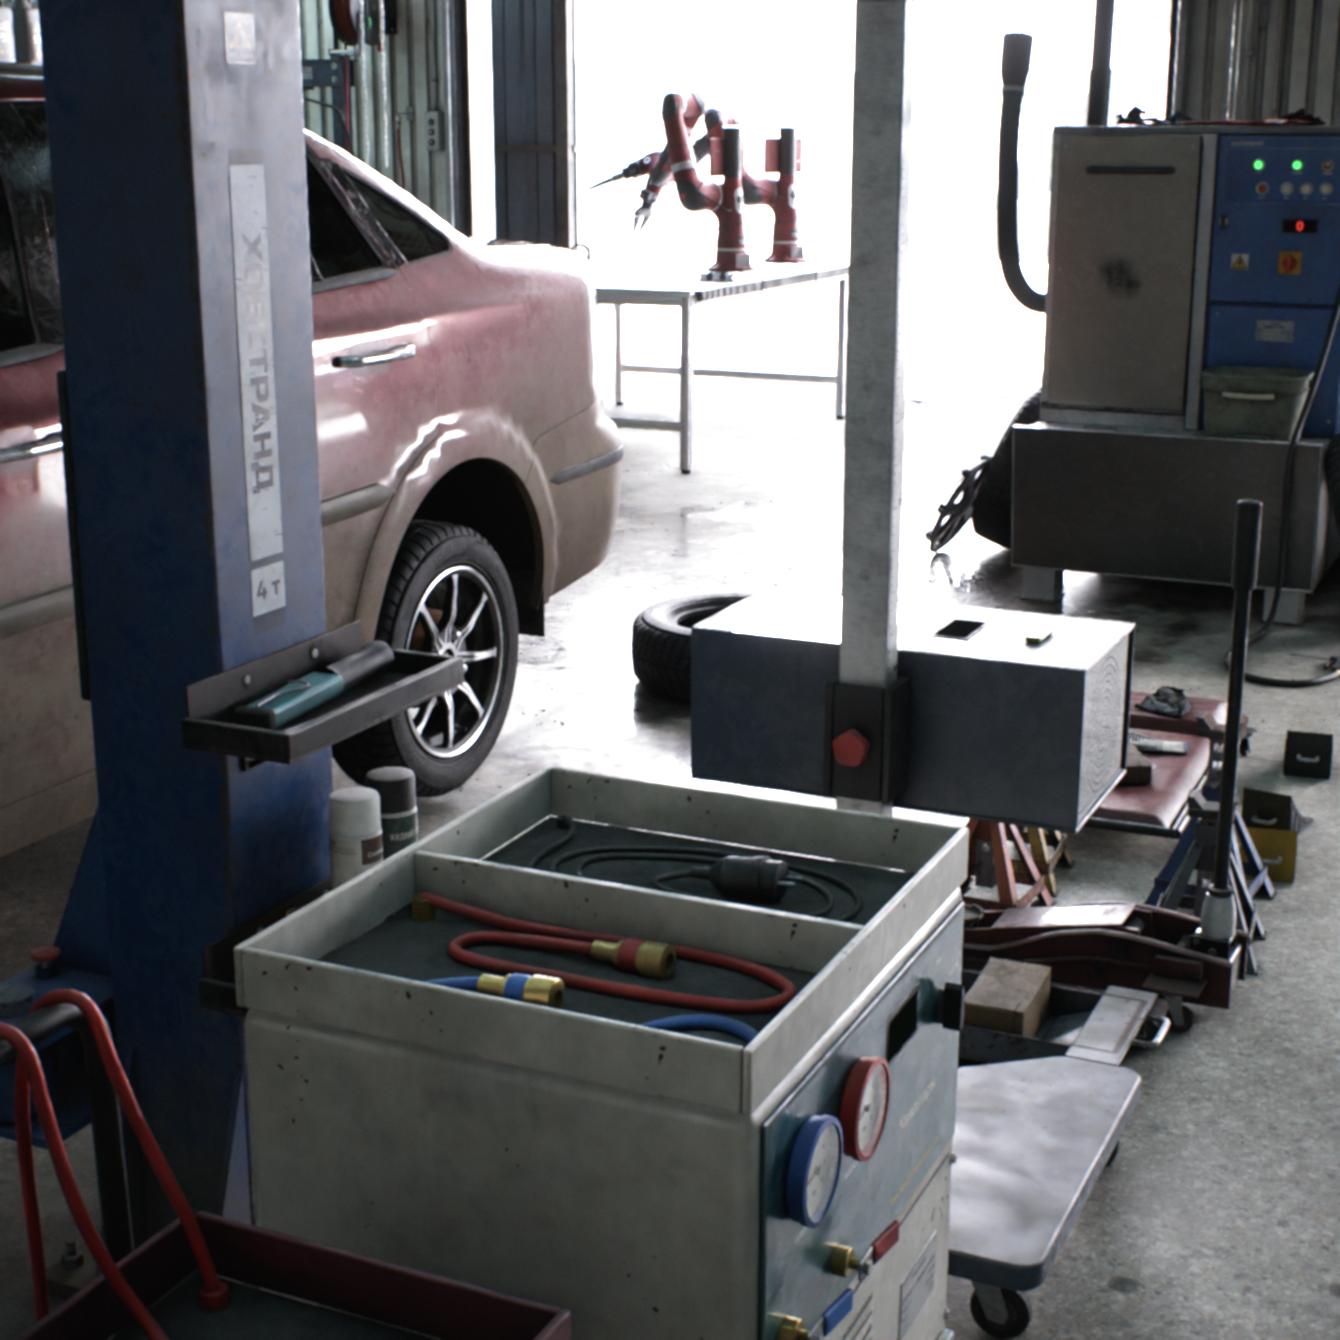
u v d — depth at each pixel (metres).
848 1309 1.696
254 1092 1.754
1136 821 4.074
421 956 1.842
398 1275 1.508
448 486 4.666
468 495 4.659
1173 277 6.138
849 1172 1.771
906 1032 1.878
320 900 1.829
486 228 9.756
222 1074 2.524
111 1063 1.501
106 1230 1.582
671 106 8.736
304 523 2.497
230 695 2.391
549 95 11.425
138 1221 2.626
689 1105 1.573
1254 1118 3.031
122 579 2.406
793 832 2.097
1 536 3.055
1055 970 3.440
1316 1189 2.828
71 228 2.317
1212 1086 3.131
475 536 4.393
